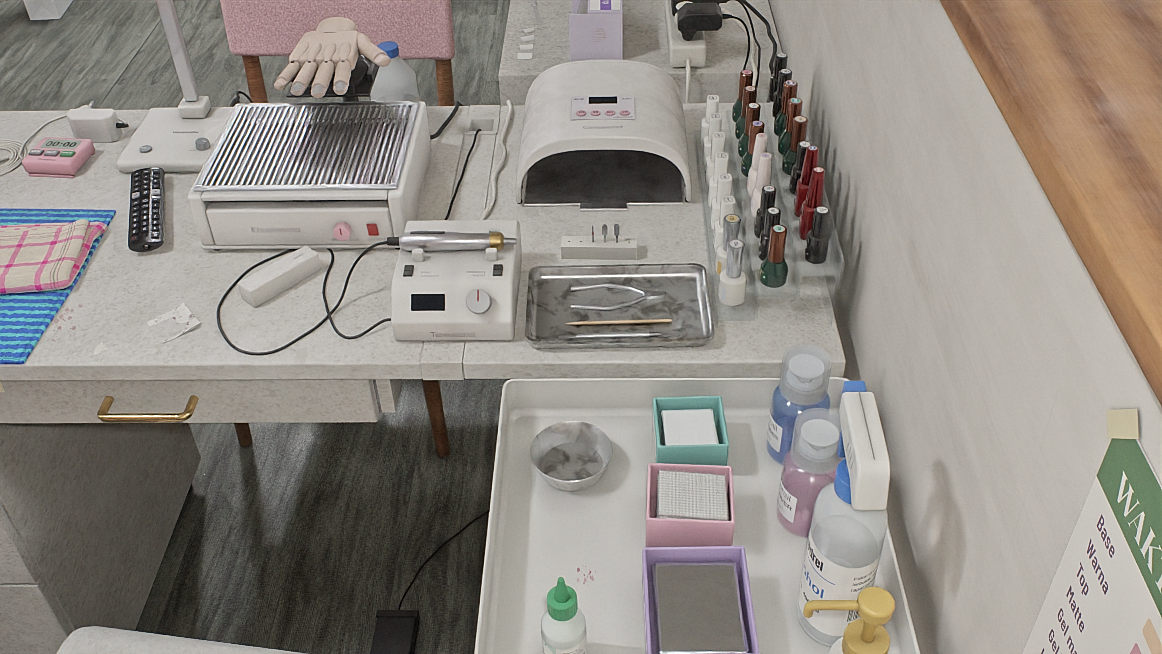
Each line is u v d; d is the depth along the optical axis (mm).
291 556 1907
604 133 1305
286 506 1994
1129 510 555
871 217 1110
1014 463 717
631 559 983
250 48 1986
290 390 1205
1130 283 528
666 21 1716
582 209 1354
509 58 1675
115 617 1671
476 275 1162
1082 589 611
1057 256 646
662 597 910
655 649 908
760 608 940
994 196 752
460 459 2073
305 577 1873
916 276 946
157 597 1848
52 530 1485
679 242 1303
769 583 960
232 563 1899
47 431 1473
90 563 1592
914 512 957
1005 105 689
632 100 1364
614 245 1271
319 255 1300
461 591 1842
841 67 1250
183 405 1224
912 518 963
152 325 1207
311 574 1877
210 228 1284
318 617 1810
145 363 1160
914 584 958
